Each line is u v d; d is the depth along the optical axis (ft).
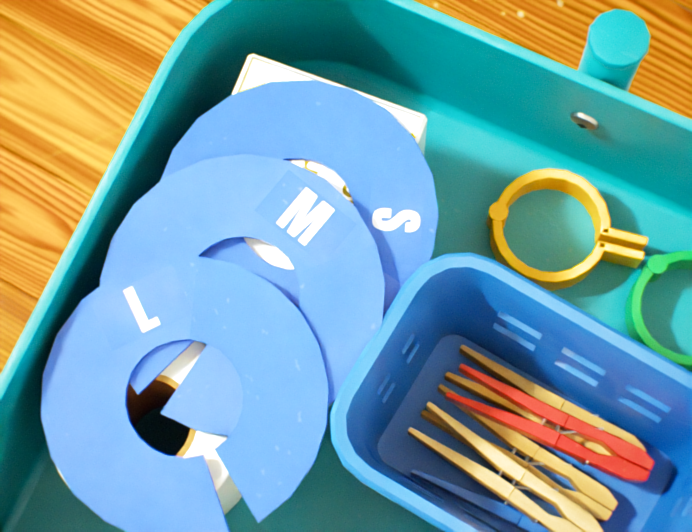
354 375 1.796
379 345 1.802
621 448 1.939
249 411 1.798
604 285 2.058
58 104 4.476
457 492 1.965
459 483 2.000
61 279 1.801
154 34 4.511
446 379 2.016
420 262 1.838
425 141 2.099
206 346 1.818
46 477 2.022
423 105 2.107
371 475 1.774
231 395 1.810
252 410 1.798
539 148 2.091
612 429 1.977
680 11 4.500
